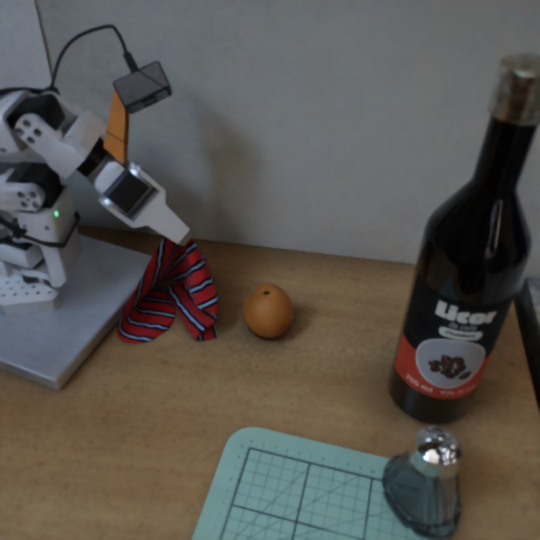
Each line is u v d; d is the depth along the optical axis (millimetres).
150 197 507
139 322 588
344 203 636
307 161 611
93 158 487
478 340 436
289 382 538
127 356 558
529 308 632
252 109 583
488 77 527
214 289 568
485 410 519
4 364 534
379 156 594
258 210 660
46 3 548
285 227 669
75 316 574
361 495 454
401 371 492
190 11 532
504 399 529
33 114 461
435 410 490
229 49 549
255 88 569
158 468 470
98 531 431
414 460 406
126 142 508
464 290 406
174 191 662
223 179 641
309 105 571
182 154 629
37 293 579
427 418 499
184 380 537
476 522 442
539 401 786
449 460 395
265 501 448
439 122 561
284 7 517
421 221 635
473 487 463
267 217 664
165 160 637
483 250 387
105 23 552
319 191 632
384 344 576
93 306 585
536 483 467
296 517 439
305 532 431
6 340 549
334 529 433
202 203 666
